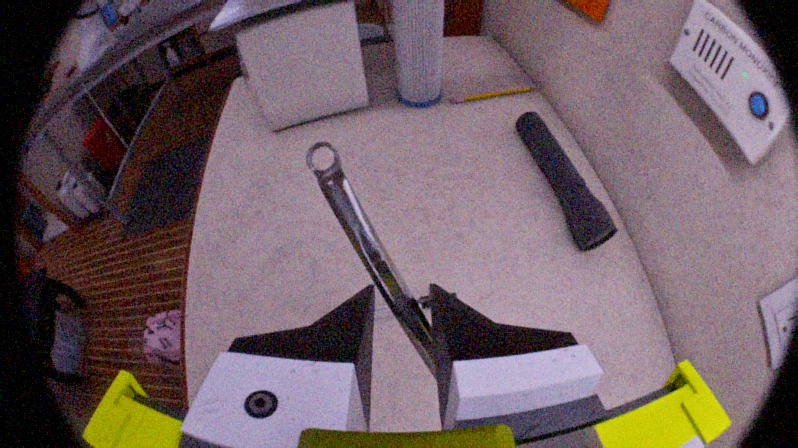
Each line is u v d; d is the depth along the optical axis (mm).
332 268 305
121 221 1213
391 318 279
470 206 337
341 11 294
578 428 57
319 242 320
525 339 77
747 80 92
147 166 1486
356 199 117
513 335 80
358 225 116
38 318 560
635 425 51
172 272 1129
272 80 339
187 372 244
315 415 53
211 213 343
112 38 561
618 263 296
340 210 115
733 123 121
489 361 68
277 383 60
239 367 62
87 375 805
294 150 387
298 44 312
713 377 168
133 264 1146
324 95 384
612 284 285
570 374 61
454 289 292
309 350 74
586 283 287
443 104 423
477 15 554
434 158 372
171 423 50
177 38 1808
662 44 185
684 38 138
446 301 109
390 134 394
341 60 349
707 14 102
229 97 469
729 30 88
